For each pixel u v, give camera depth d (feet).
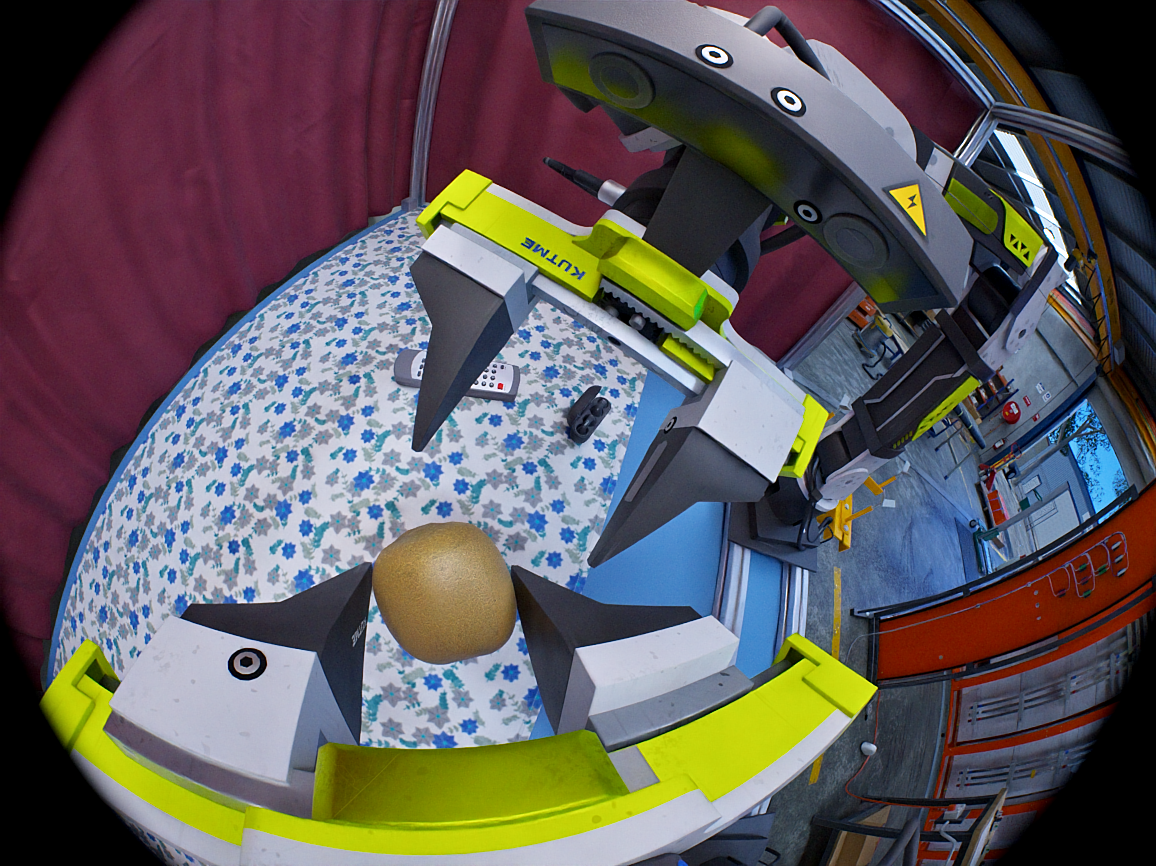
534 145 1.758
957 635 2.370
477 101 1.551
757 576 1.350
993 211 0.214
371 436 1.179
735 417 0.351
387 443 1.188
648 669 0.179
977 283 0.458
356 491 1.050
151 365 0.716
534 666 0.273
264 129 0.747
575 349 1.770
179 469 0.756
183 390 0.901
